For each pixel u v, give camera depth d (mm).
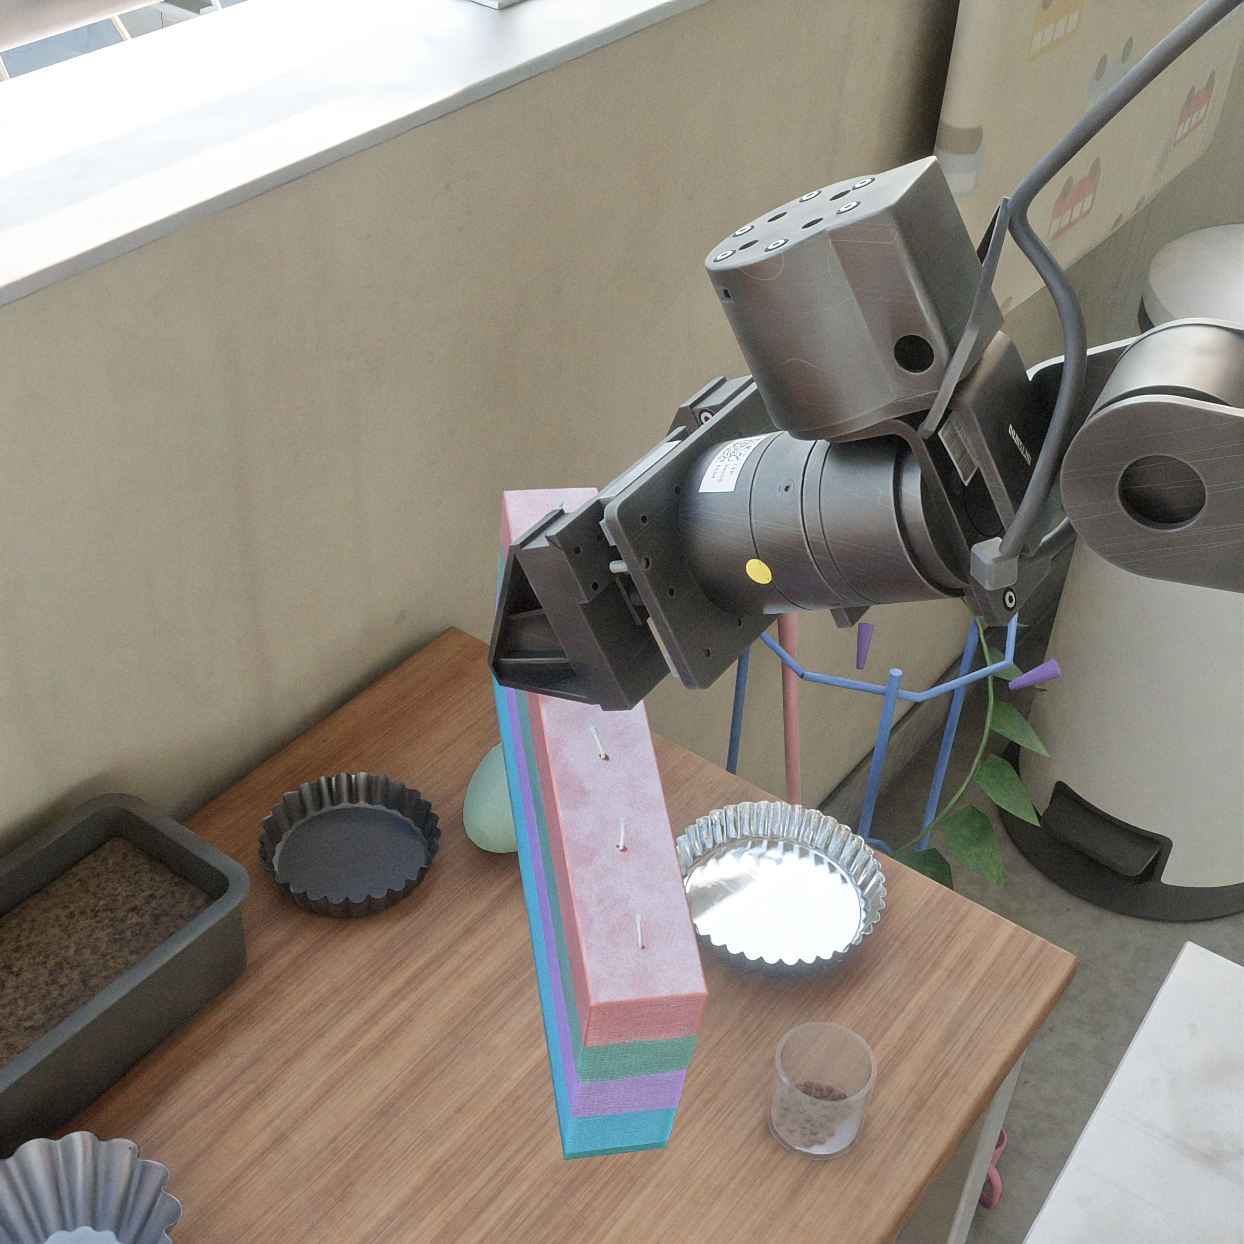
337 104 883
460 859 955
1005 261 1515
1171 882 1989
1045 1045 1825
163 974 819
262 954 895
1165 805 1924
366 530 1023
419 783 1000
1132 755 1910
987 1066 865
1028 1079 1790
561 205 1050
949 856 2035
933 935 931
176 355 835
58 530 818
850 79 1294
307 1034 857
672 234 1173
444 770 1010
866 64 1306
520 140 990
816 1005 889
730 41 1132
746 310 507
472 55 947
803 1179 808
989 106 1345
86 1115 813
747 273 498
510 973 894
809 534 545
